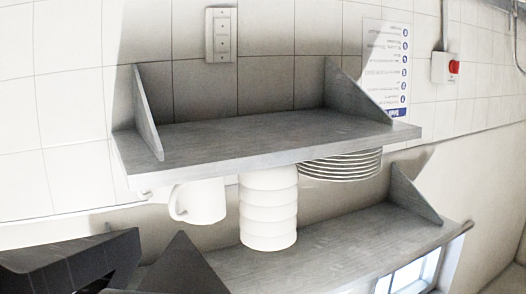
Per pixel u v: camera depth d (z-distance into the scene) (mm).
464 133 1358
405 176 1121
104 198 727
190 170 515
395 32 1028
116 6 646
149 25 692
